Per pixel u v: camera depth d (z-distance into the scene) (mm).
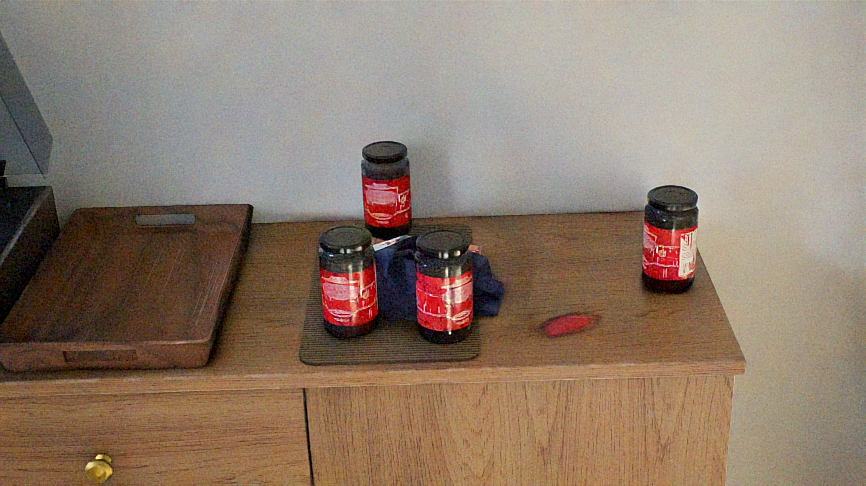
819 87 1840
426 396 1557
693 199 1623
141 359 1535
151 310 1668
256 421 1572
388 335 1594
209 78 1830
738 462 2139
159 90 1838
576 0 1780
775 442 2121
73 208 1922
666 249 1638
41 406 1561
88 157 1885
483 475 1611
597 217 1892
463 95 1843
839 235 1947
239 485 1616
